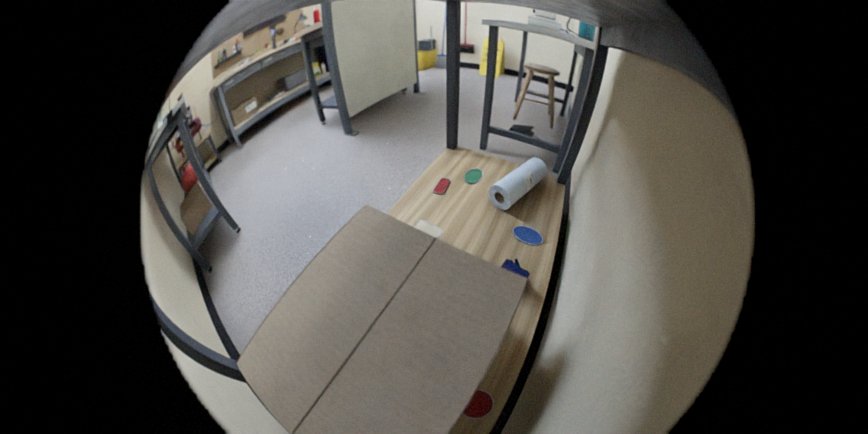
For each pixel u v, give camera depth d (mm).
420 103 1806
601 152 560
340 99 1243
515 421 338
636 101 314
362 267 326
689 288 105
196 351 111
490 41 801
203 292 531
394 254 343
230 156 1523
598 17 244
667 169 195
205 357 132
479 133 1423
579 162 869
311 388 196
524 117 1643
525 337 463
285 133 1627
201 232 617
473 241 648
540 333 550
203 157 1393
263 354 210
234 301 618
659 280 166
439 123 1521
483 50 2369
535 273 576
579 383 228
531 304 518
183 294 311
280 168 1238
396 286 308
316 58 2435
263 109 1668
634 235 267
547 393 304
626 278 250
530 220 700
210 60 741
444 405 201
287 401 170
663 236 184
